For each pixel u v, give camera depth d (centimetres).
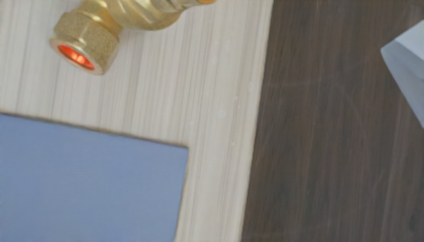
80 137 33.2
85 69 32.7
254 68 38.0
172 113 35.8
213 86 36.9
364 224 149.0
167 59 35.6
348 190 146.5
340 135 144.8
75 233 33.3
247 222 135.0
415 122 154.7
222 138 37.3
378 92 149.2
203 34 36.5
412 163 154.8
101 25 31.4
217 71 36.9
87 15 31.4
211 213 37.2
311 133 141.3
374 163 149.5
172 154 35.6
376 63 148.5
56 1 32.7
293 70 138.5
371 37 147.6
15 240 32.0
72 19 31.4
